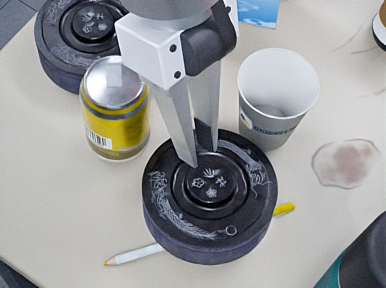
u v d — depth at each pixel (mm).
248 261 660
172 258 656
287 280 653
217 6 476
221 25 482
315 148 722
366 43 792
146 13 457
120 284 641
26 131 710
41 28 721
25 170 689
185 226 618
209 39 480
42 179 686
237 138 672
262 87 714
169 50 475
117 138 639
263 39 784
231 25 488
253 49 776
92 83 611
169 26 472
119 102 604
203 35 478
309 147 722
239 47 776
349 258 442
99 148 667
